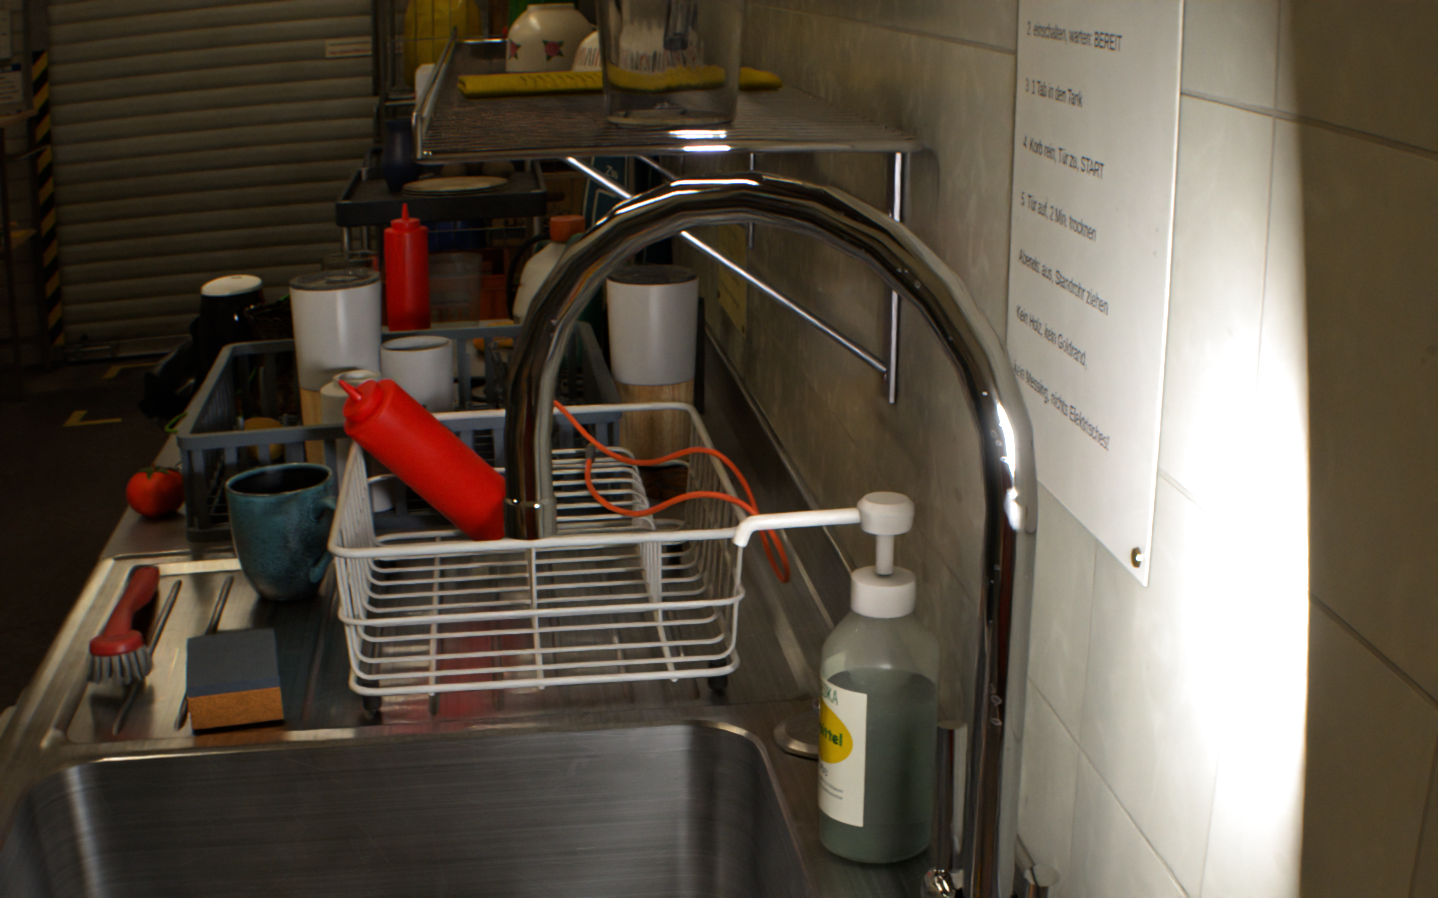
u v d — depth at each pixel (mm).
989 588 749
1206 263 625
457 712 1216
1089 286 748
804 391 1461
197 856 1167
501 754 1179
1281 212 558
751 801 1187
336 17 5938
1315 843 572
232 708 1181
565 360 2090
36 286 6175
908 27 1028
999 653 759
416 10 5356
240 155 6078
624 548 1530
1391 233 487
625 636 1346
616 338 1684
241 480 1403
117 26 5779
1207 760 662
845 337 1120
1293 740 585
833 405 1342
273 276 6292
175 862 1166
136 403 5677
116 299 6209
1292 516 574
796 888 1041
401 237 2149
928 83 993
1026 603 752
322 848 1181
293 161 6130
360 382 1537
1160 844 717
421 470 1383
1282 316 567
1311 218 537
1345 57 499
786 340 1533
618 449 1452
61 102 5855
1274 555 590
